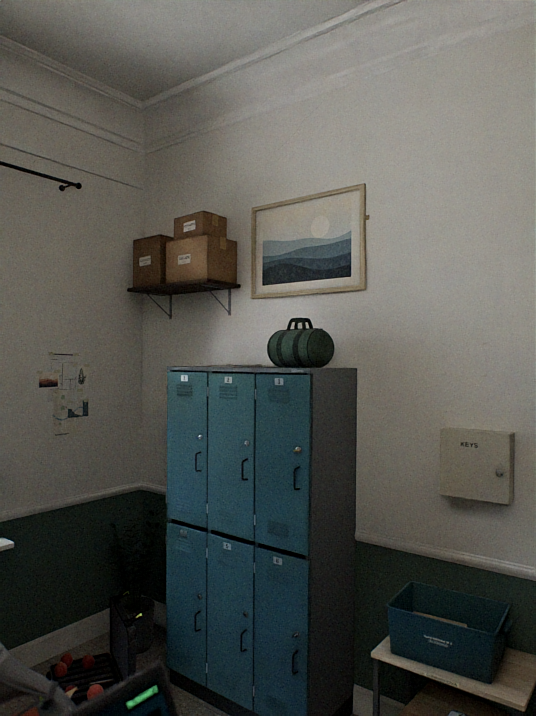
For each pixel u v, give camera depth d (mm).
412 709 2216
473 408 2387
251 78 3102
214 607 2732
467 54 2412
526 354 2254
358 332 2746
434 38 2487
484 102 2366
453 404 2443
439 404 2483
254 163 3182
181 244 3174
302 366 2617
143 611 3336
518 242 2277
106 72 3156
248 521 2599
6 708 2715
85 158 3417
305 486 2398
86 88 3264
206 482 2775
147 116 3633
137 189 3757
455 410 2437
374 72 2690
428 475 2511
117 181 3603
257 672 2555
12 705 2741
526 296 2256
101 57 2995
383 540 2630
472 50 2398
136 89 3362
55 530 3252
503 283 2314
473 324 2391
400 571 2590
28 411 3116
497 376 2326
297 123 2993
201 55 2979
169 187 3641
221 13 2607
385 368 2652
